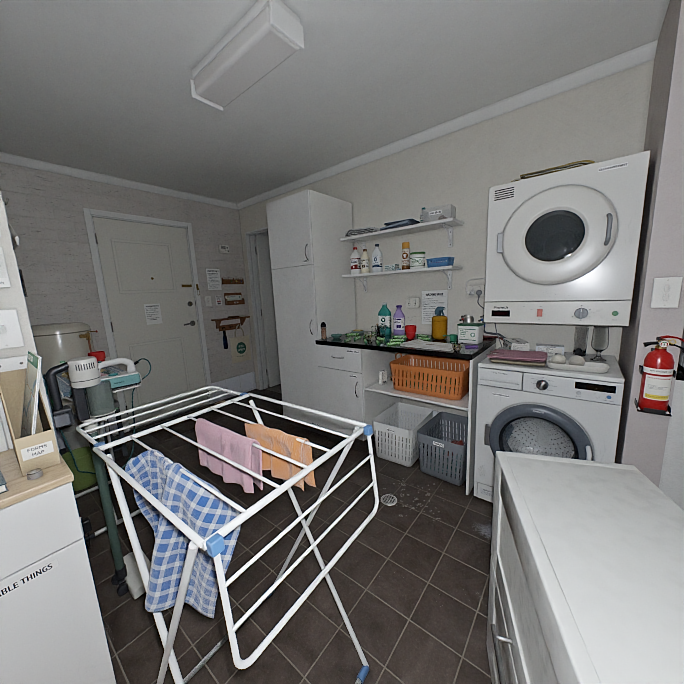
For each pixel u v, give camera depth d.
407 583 1.322
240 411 3.372
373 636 1.126
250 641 1.129
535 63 1.552
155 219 3.034
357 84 1.647
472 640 1.099
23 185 2.323
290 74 1.548
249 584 1.351
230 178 2.881
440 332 2.147
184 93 1.654
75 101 1.677
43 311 2.461
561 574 0.540
